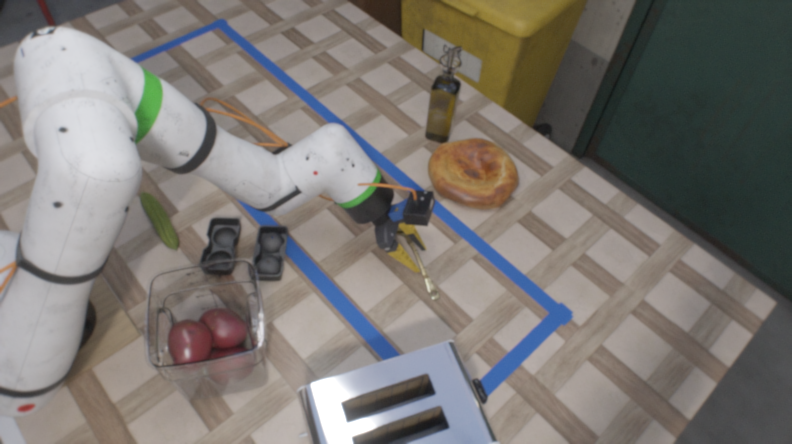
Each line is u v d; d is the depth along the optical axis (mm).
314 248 1227
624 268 1231
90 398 1005
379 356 1082
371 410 924
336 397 820
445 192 1296
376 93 1547
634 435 1009
